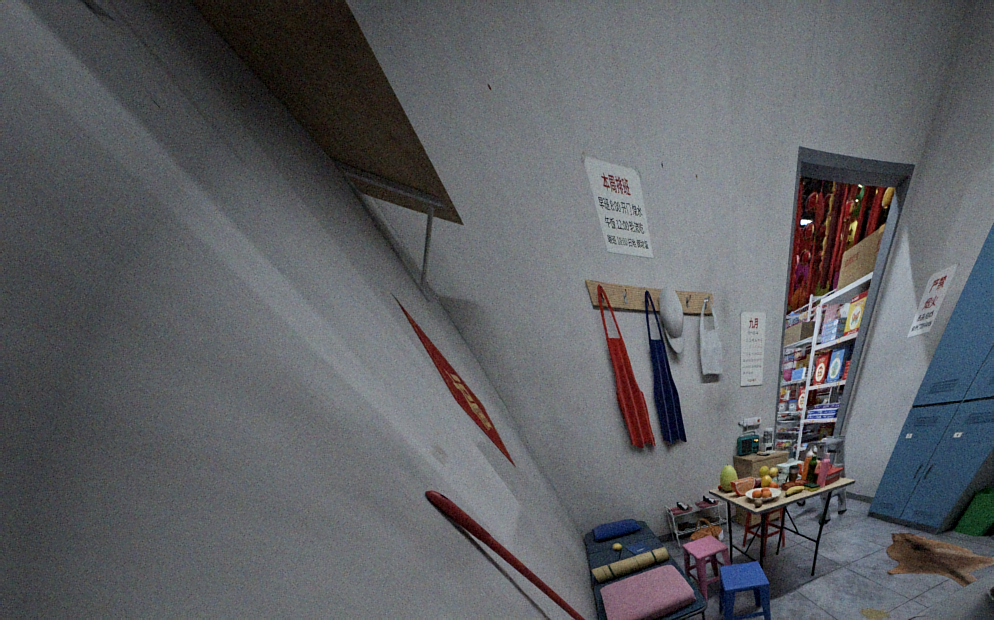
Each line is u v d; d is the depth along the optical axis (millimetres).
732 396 2238
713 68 1483
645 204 1540
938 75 1934
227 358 336
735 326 1989
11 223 273
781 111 1645
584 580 1468
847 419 2992
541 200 1400
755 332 2067
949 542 2183
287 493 304
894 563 2008
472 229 1361
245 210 506
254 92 790
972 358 1800
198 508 248
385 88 824
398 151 970
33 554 192
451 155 1283
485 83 1260
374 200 1264
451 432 727
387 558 359
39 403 225
